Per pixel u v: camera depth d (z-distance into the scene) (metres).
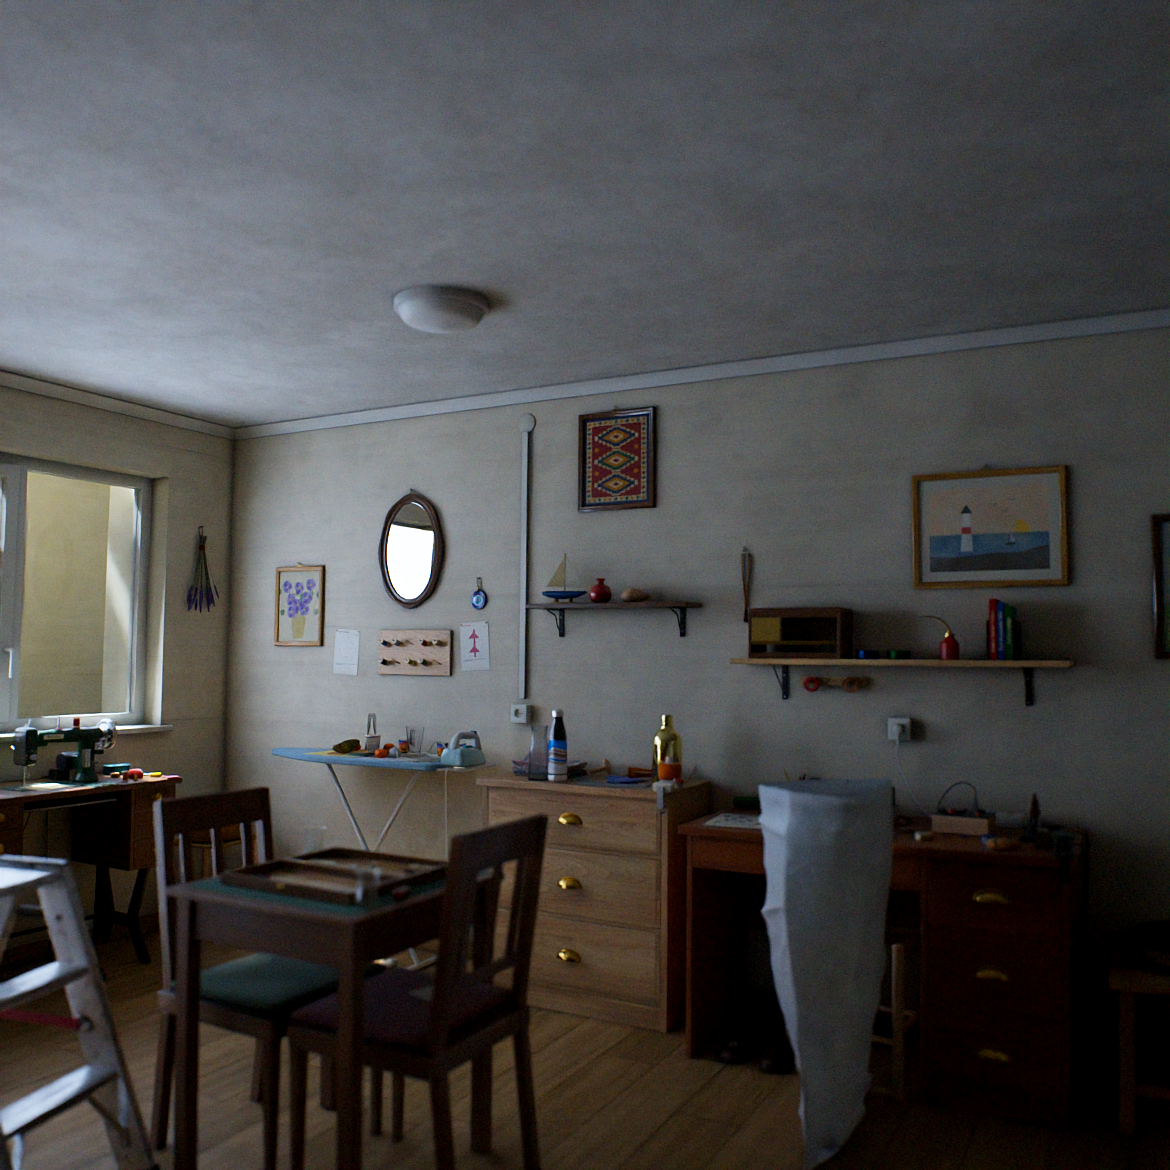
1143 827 3.252
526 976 2.578
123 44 1.891
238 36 1.871
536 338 3.715
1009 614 3.333
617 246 2.862
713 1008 3.505
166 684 4.887
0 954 2.573
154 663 4.896
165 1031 2.655
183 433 5.011
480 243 2.848
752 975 3.828
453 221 2.702
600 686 4.208
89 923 4.481
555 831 3.812
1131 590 3.314
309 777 4.913
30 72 1.980
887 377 3.736
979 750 3.504
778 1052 3.269
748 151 2.304
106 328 3.609
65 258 2.953
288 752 4.569
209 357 3.973
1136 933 2.946
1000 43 1.867
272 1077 2.444
